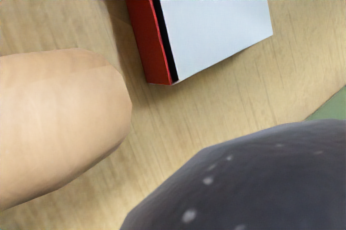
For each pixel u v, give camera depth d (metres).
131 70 0.183
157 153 0.195
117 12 0.176
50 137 0.084
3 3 0.150
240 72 0.220
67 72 0.091
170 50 0.176
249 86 0.225
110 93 0.096
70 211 0.173
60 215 0.170
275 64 0.234
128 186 0.188
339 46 0.267
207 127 0.211
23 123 0.081
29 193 0.087
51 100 0.085
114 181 0.183
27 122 0.082
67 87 0.088
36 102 0.083
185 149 0.204
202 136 0.209
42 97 0.084
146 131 0.190
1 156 0.079
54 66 0.090
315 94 0.257
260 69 0.228
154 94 0.191
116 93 0.097
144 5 0.170
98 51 0.173
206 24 0.185
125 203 0.187
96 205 0.179
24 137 0.081
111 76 0.098
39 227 0.166
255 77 0.227
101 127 0.093
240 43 0.198
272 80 0.234
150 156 0.193
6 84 0.082
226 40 0.193
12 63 0.087
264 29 0.206
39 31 0.159
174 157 0.201
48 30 0.161
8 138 0.079
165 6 0.172
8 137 0.079
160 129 0.194
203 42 0.185
